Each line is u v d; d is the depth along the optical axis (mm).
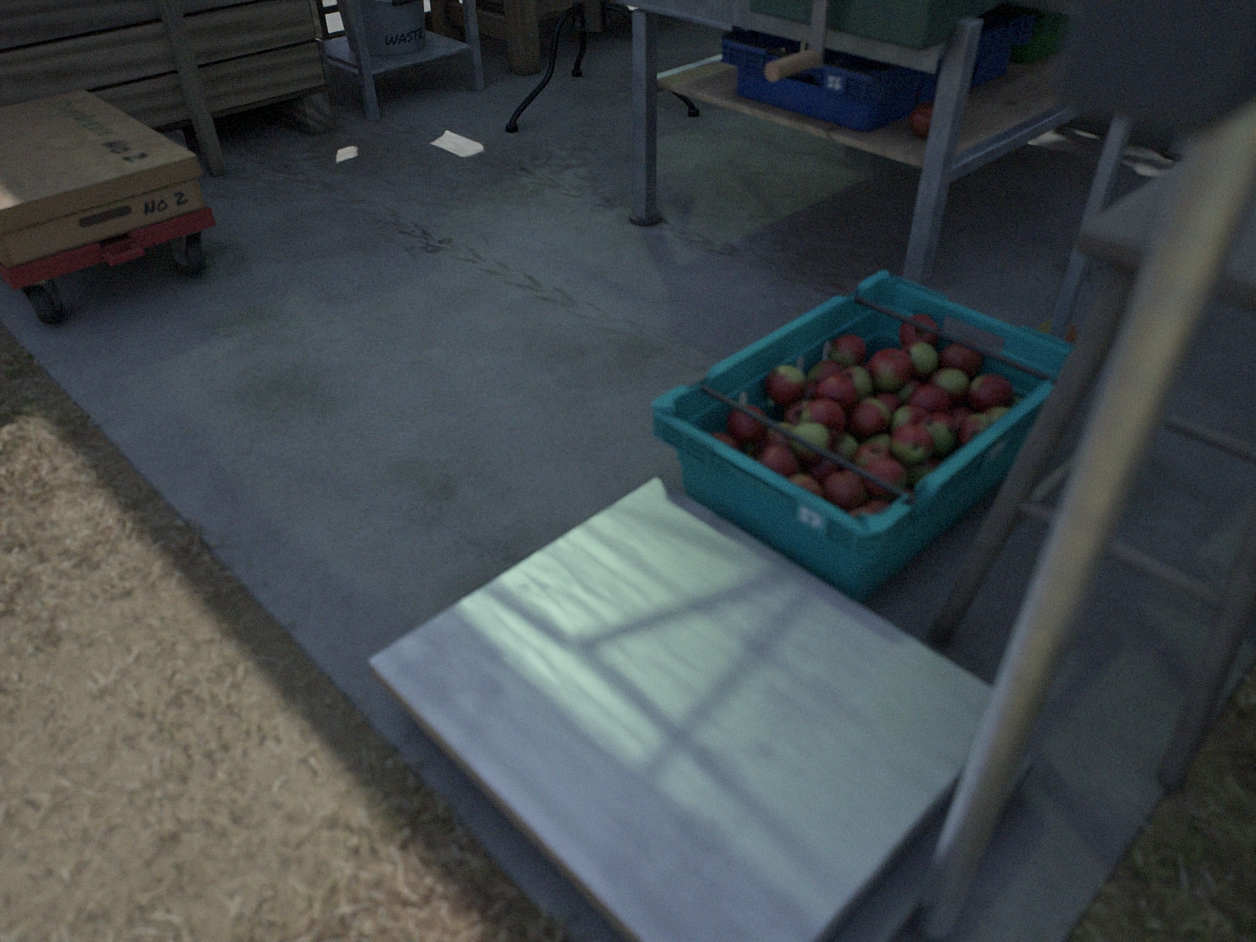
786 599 1231
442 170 2627
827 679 1131
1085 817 1099
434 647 1175
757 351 1511
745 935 898
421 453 1642
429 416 1726
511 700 1112
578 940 991
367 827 1094
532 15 3184
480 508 1529
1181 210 494
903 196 2461
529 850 1074
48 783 1154
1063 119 1988
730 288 2088
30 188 1842
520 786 1024
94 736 1205
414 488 1569
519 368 1847
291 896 1042
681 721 1087
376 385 1806
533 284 2111
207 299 2073
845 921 948
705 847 967
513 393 1781
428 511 1525
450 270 2167
